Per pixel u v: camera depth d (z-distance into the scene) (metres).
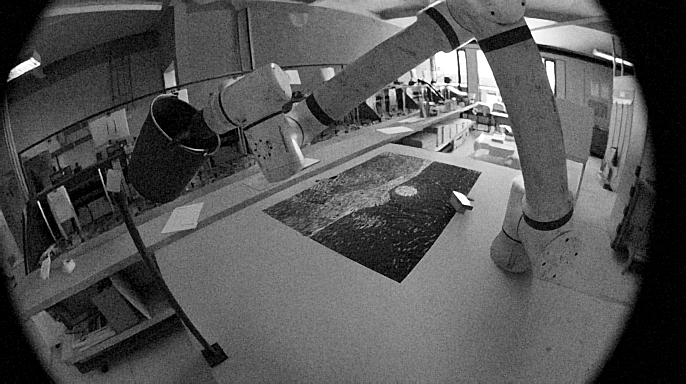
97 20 1.508
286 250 0.917
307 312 0.641
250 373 0.454
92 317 0.907
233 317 0.626
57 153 2.124
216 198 1.534
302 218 1.117
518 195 0.570
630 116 1.318
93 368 0.767
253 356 0.503
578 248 0.346
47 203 0.950
